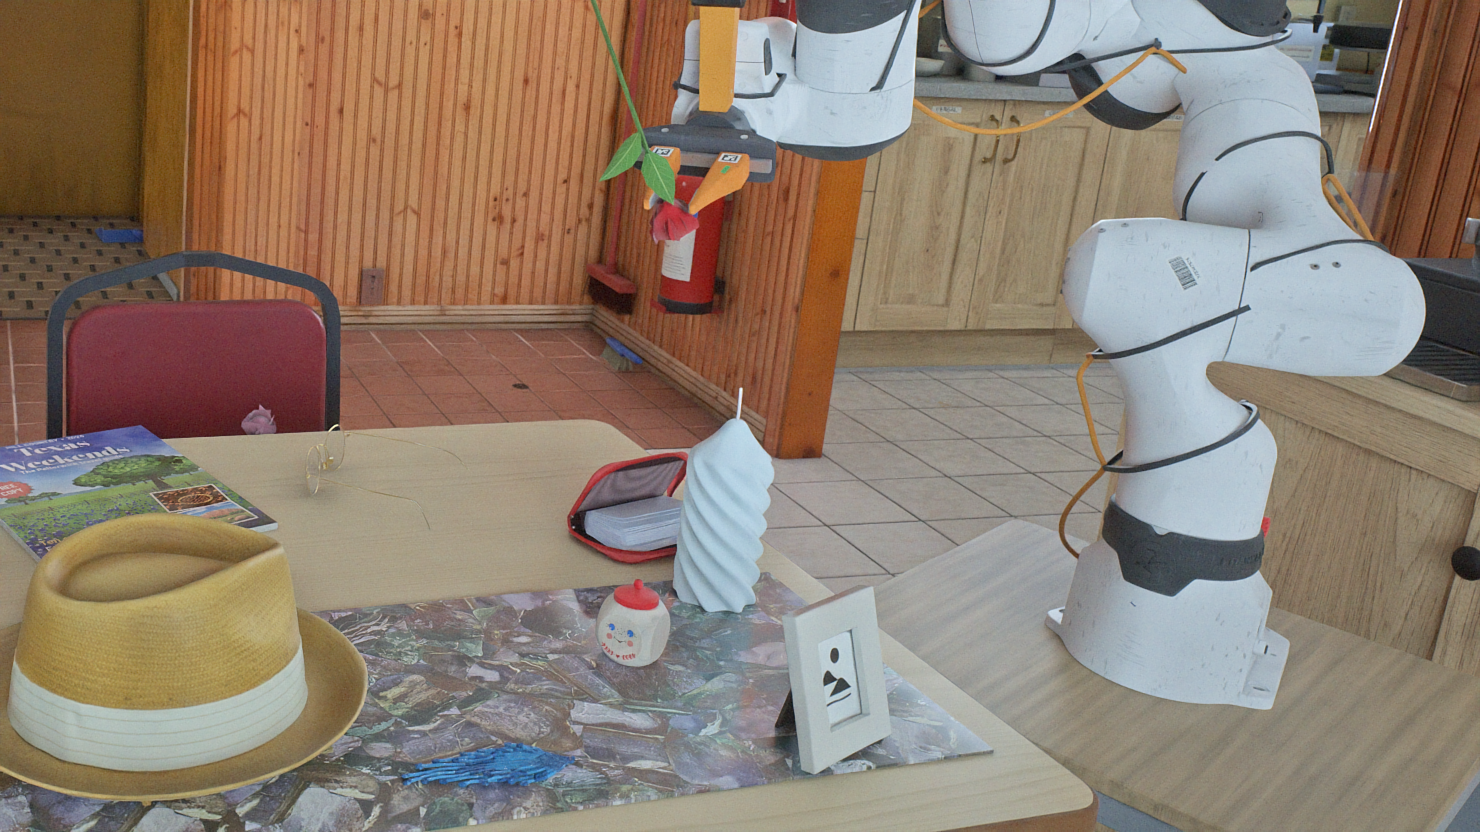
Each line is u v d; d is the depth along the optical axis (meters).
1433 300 1.682
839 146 1.228
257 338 1.808
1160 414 1.195
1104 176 4.502
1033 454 3.882
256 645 0.942
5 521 1.259
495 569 1.245
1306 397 1.665
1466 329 1.645
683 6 4.217
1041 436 4.040
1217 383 1.785
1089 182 4.494
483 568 1.245
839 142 1.225
